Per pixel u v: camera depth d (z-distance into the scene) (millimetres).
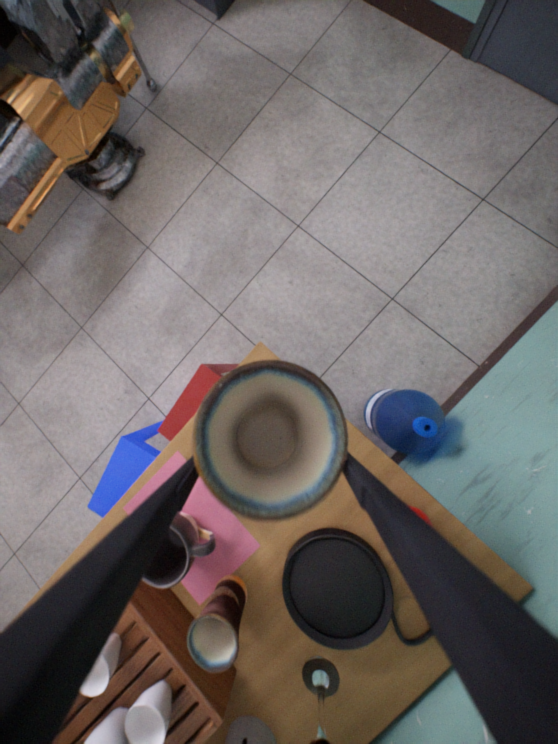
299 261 1197
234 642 361
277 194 1235
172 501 96
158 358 1283
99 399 1322
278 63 1278
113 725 367
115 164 1299
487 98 1108
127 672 397
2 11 1488
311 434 155
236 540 444
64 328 1384
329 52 1238
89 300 1369
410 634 392
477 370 1031
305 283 1186
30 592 1316
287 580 409
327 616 398
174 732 379
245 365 132
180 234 1306
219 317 1244
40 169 1109
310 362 1159
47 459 1350
